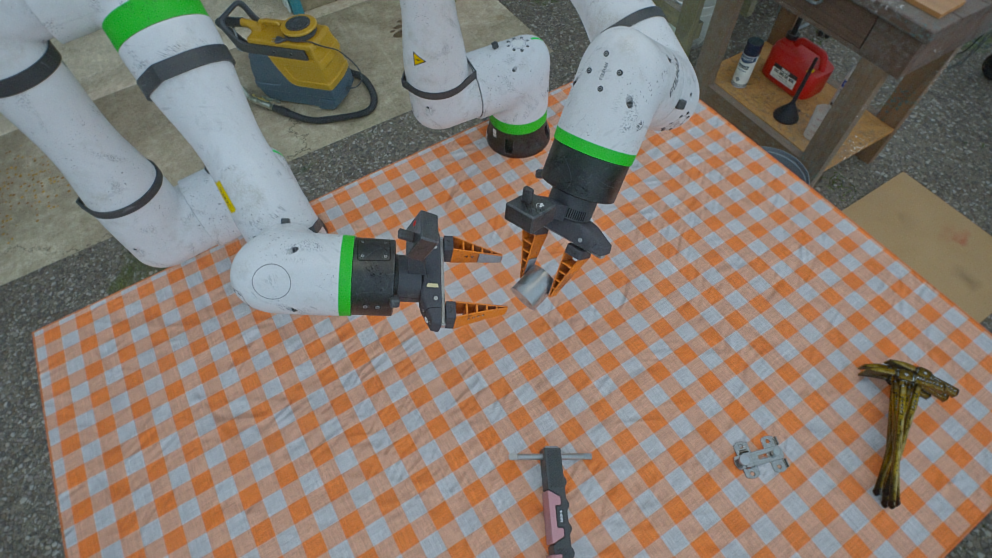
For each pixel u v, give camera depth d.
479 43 2.753
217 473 0.891
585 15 0.728
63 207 2.265
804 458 0.865
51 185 2.340
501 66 1.057
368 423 0.927
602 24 0.703
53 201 2.287
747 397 0.924
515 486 0.862
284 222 0.709
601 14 0.702
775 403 0.916
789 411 0.908
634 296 1.041
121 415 0.952
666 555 0.799
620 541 0.812
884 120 2.058
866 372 0.902
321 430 0.924
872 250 1.075
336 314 0.656
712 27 2.050
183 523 0.850
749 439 0.886
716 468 0.863
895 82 2.477
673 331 0.998
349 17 2.933
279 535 0.836
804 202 1.148
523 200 0.605
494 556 0.808
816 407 0.909
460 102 1.052
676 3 2.470
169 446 0.918
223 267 1.118
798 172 1.913
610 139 0.596
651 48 0.567
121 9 0.616
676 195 1.172
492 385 0.956
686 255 1.087
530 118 1.166
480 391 0.951
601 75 0.578
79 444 0.926
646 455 0.879
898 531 0.800
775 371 0.947
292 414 0.941
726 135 1.265
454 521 0.837
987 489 0.825
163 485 0.883
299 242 0.628
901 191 2.119
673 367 0.960
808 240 1.095
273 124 2.487
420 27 0.899
